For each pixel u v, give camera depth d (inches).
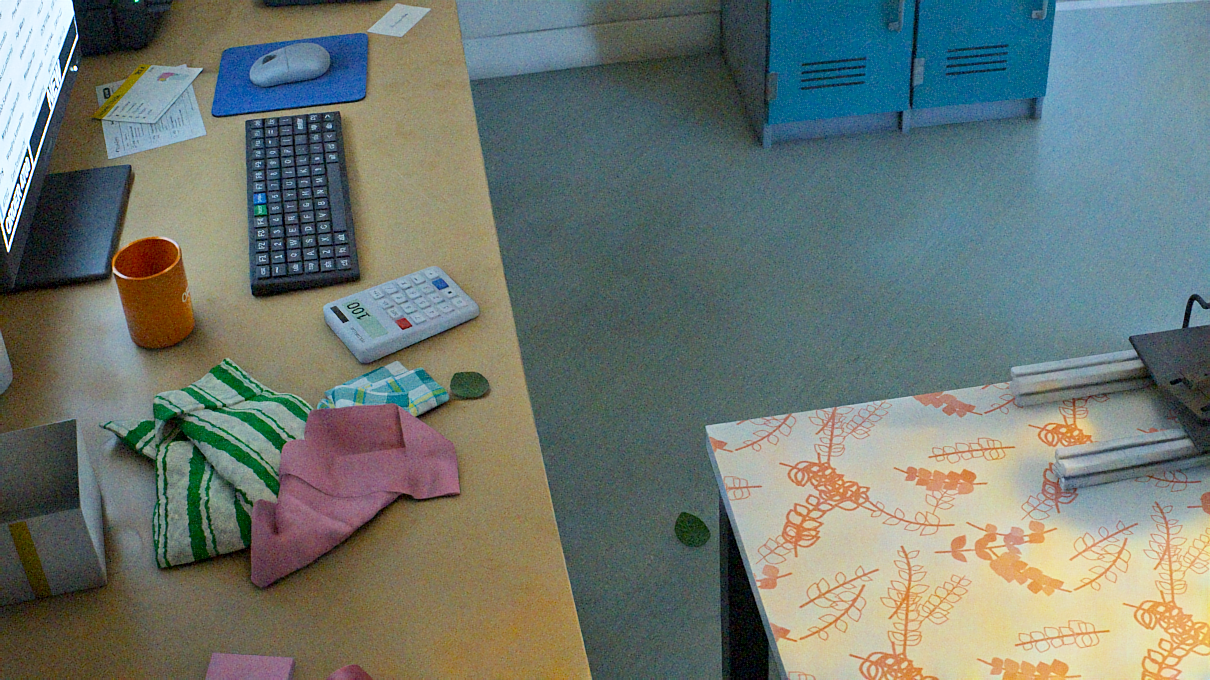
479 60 144.56
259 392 66.57
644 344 117.86
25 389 66.13
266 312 71.18
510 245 126.35
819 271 125.58
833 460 66.48
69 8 77.73
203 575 58.76
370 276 73.58
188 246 74.75
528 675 56.37
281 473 61.20
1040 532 63.86
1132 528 64.23
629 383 114.49
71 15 78.14
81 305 70.87
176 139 81.98
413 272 73.96
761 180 134.80
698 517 104.77
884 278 125.29
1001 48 138.17
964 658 58.73
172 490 61.06
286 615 57.60
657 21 147.40
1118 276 126.98
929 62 137.07
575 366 115.60
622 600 98.90
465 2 141.42
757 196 132.99
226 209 77.23
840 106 137.21
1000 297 124.17
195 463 61.94
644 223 129.38
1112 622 60.35
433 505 62.55
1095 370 69.72
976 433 68.15
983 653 58.95
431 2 94.34
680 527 103.85
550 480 106.60
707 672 94.92
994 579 61.82
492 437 65.75
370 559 60.11
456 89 86.64
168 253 69.10
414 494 62.61
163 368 67.81
